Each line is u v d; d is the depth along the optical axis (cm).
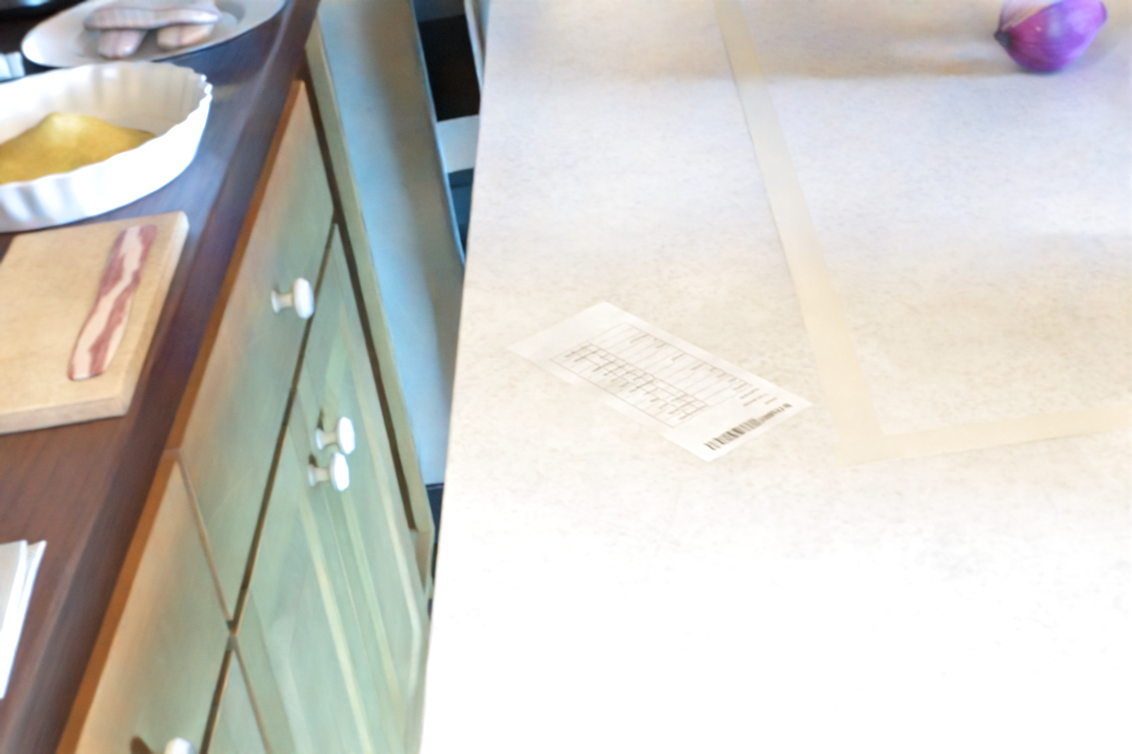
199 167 138.3
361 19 210.3
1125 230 107.8
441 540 89.3
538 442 96.2
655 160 127.9
